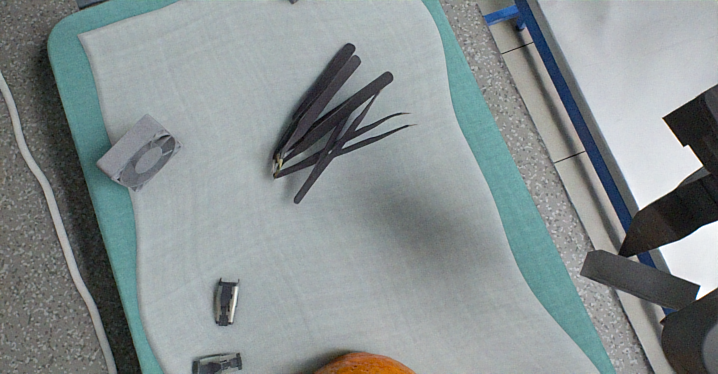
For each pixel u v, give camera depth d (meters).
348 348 0.406
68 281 0.492
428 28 0.464
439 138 0.442
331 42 0.461
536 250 0.423
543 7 0.492
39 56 0.540
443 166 0.437
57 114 0.527
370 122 0.445
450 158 0.438
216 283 0.416
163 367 0.401
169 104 0.447
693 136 0.228
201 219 0.426
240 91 0.451
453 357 0.405
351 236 0.424
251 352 0.405
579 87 0.476
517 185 0.435
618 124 0.468
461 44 0.546
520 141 0.524
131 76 0.452
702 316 0.158
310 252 0.421
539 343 0.407
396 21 0.465
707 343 0.148
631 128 0.467
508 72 0.540
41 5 0.552
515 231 0.427
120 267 0.418
